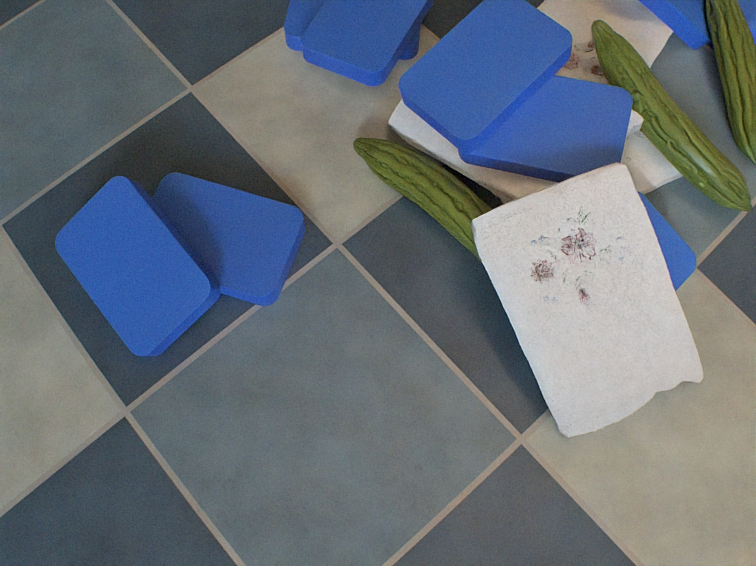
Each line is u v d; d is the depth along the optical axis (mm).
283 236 492
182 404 463
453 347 483
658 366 444
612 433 461
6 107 556
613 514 440
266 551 428
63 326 483
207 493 441
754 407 469
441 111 475
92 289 467
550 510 441
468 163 500
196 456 450
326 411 464
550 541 433
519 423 463
